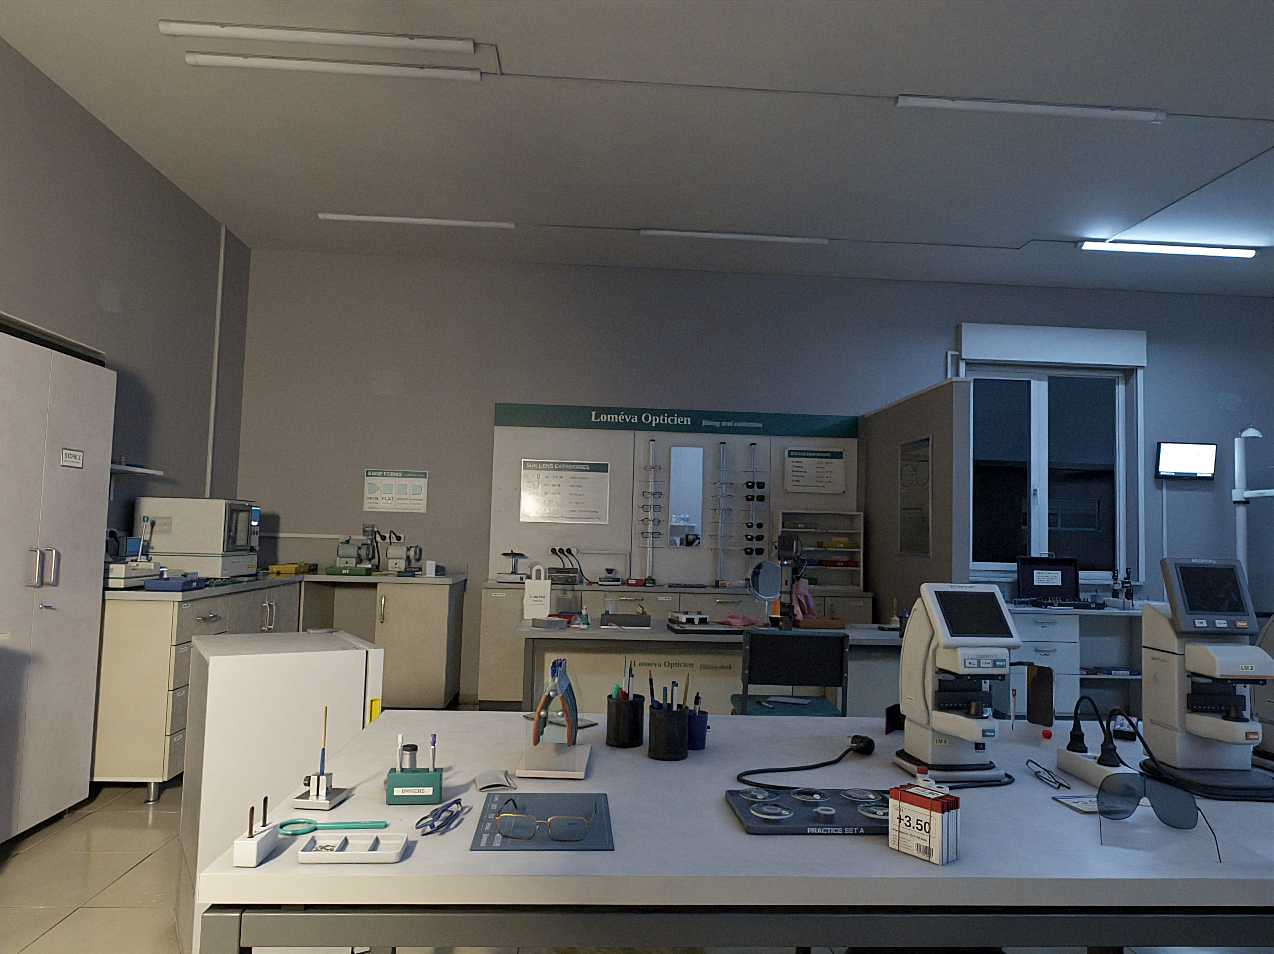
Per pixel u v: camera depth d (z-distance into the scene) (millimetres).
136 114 4116
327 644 2536
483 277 6178
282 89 3841
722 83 3684
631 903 1120
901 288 6366
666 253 5925
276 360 6051
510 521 6054
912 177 4578
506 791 1471
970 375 6449
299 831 1235
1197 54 3368
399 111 4013
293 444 6023
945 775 1594
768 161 4433
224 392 5722
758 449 6195
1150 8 3090
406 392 6094
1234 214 4956
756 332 6277
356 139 4316
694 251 5867
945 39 3316
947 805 1208
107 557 4024
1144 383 6438
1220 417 6458
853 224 5282
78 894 2774
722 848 1231
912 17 3183
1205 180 4512
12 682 3052
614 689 1828
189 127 4236
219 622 4146
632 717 1801
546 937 1114
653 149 4333
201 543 4519
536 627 4096
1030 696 2160
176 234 4996
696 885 1126
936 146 4212
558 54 3496
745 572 6135
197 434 5347
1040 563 6241
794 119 3982
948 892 1146
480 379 6132
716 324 6263
